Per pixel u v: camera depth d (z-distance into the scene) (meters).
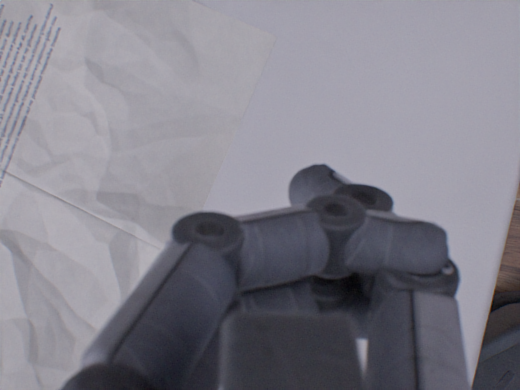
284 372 0.059
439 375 0.105
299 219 0.130
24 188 0.291
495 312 0.811
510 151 0.246
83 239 0.286
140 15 0.274
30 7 0.285
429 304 0.121
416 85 0.252
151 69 0.275
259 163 0.267
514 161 0.246
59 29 0.283
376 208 0.152
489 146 0.247
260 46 0.264
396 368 0.108
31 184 0.290
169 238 0.278
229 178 0.270
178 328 0.103
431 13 0.249
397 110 0.254
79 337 0.290
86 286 0.287
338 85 0.258
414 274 0.128
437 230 0.131
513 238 0.946
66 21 0.282
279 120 0.264
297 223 0.129
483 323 0.252
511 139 0.246
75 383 0.091
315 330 0.064
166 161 0.276
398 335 0.115
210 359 0.125
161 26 0.273
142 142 0.278
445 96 0.250
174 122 0.274
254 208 0.269
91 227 0.285
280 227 0.128
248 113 0.267
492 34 0.245
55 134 0.286
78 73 0.282
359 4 0.255
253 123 0.267
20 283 0.294
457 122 0.249
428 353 0.110
